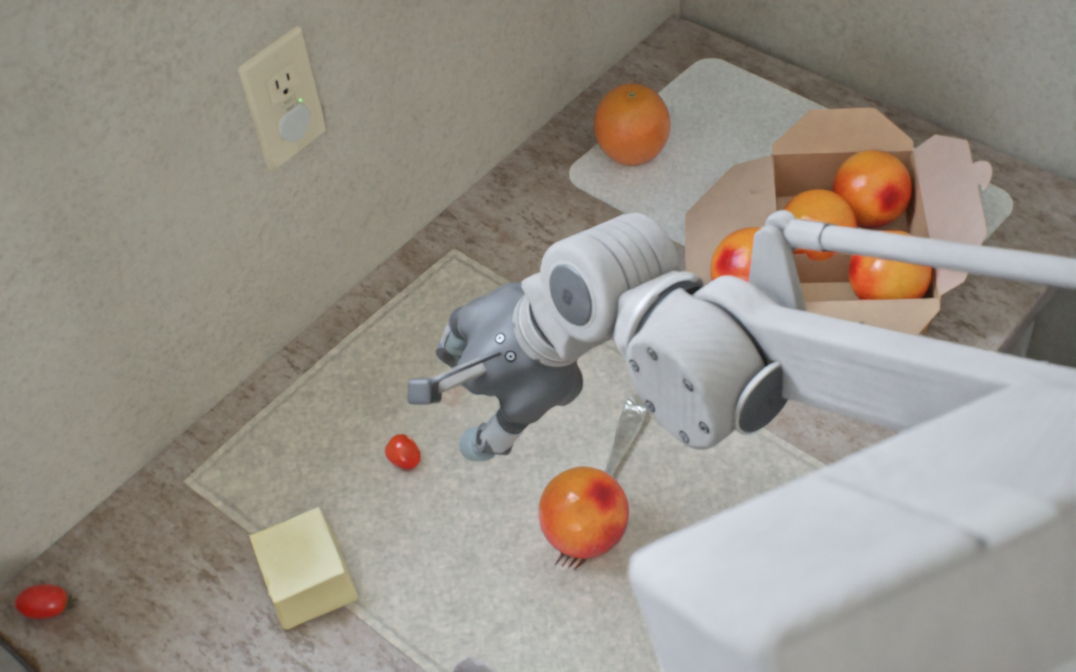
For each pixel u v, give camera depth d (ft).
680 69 5.391
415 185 4.802
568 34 5.117
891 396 2.621
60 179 3.623
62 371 3.919
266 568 3.892
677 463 4.191
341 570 3.860
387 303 4.707
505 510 4.131
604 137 4.909
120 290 3.955
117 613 4.015
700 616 1.459
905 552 1.396
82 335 3.918
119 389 4.124
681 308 2.937
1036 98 4.781
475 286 4.725
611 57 5.410
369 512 4.164
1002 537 1.372
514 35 4.865
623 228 3.124
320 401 4.454
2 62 3.340
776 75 5.324
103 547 4.167
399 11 4.351
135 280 3.983
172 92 3.787
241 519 4.184
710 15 5.556
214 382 4.439
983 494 1.466
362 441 4.338
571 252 3.061
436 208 4.954
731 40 5.481
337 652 3.879
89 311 3.899
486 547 4.053
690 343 2.852
